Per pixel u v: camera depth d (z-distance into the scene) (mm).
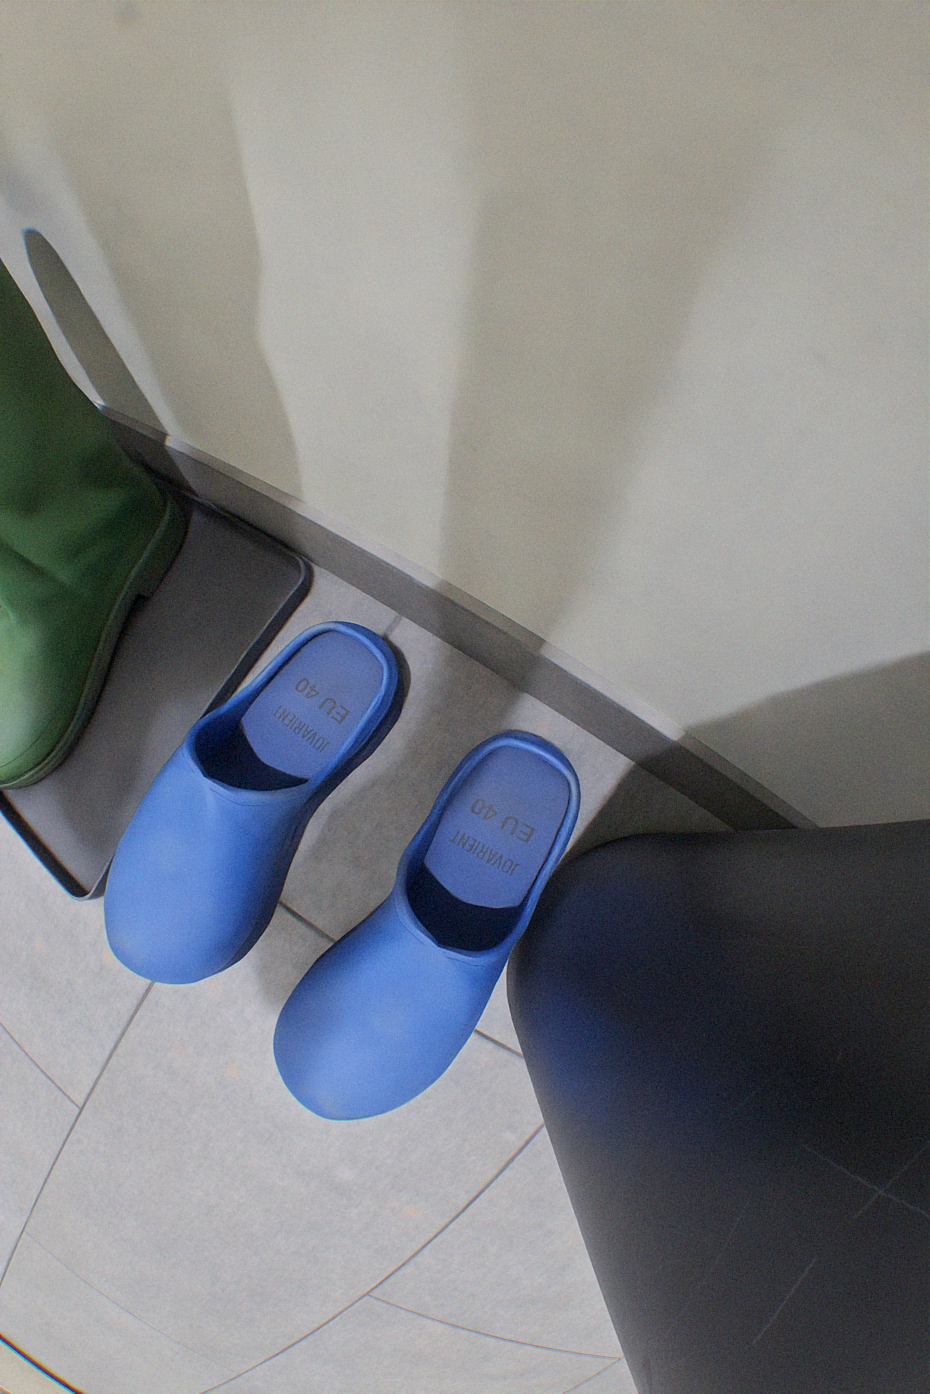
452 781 307
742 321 80
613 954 167
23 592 273
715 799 322
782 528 126
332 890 345
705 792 323
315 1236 277
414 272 115
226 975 330
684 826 355
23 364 175
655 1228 62
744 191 52
